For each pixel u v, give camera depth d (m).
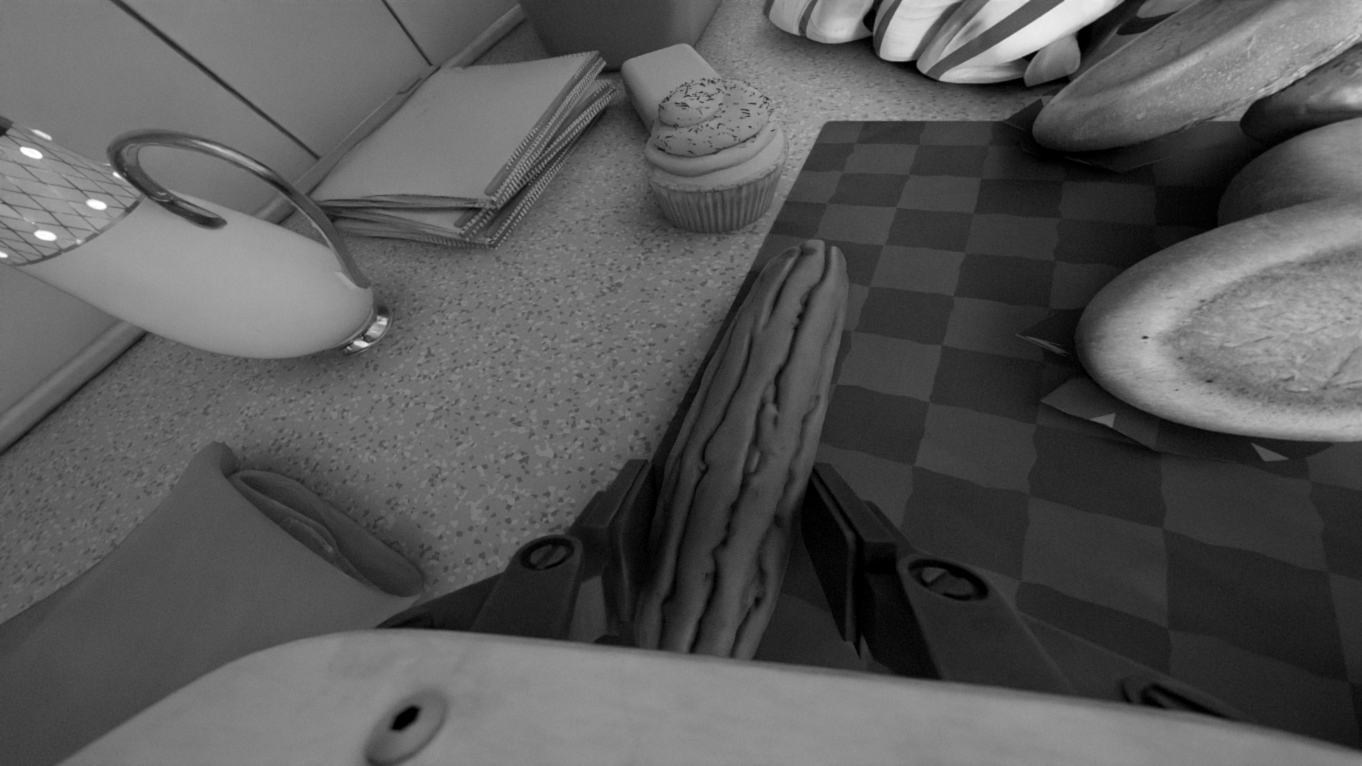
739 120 0.129
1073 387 0.110
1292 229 0.076
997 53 0.158
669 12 0.224
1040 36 0.150
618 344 0.152
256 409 0.172
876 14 0.203
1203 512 0.093
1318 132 0.098
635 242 0.179
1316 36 0.098
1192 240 0.087
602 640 0.103
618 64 0.259
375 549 0.126
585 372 0.148
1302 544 0.087
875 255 0.149
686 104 0.131
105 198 0.100
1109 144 0.135
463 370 0.160
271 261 0.128
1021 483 0.103
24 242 0.095
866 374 0.126
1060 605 0.090
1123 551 0.092
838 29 0.204
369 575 0.121
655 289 0.162
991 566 0.096
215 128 0.215
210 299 0.119
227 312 0.124
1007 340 0.123
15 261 0.098
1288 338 0.080
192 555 0.109
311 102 0.247
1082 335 0.102
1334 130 0.095
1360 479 0.091
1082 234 0.136
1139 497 0.097
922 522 0.103
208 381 0.188
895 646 0.055
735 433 0.086
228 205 0.231
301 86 0.240
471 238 0.195
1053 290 0.128
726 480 0.081
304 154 0.253
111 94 0.183
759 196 0.154
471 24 0.317
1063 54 0.159
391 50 0.275
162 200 0.105
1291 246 0.076
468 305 0.179
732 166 0.139
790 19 0.225
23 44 0.161
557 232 0.193
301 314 0.137
